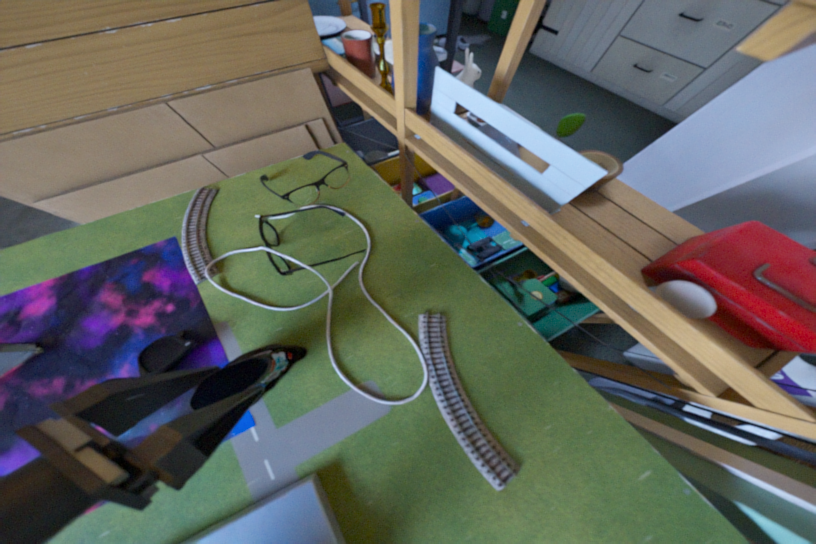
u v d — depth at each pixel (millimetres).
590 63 1713
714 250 296
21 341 302
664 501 233
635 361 890
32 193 494
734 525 270
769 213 601
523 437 256
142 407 205
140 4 377
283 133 607
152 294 329
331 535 213
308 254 357
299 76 529
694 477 277
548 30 1784
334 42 667
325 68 579
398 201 403
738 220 652
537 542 221
